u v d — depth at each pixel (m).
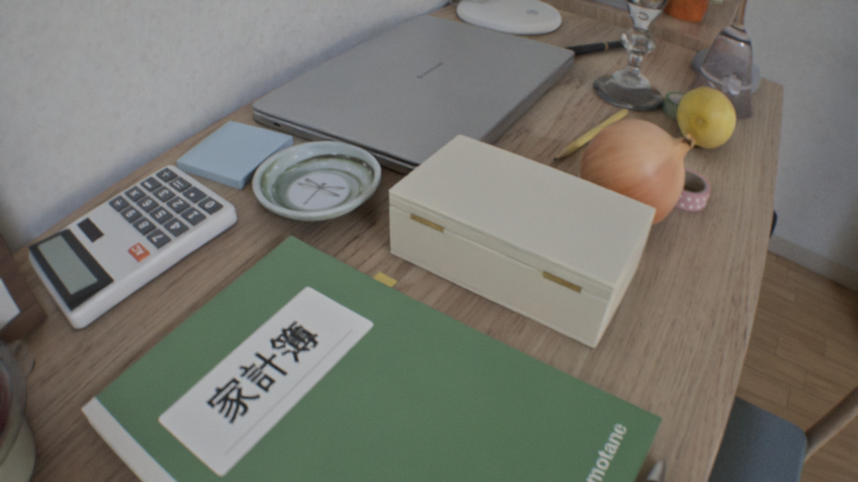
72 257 0.355
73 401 0.286
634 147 0.371
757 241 0.408
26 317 0.315
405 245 0.379
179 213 0.400
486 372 0.298
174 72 0.482
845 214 1.285
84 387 0.295
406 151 0.459
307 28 0.609
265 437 0.264
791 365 1.167
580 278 0.308
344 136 0.477
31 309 0.318
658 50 0.716
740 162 0.500
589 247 0.321
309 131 0.497
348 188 0.435
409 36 0.658
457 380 0.294
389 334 0.318
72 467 0.252
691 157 0.501
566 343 0.334
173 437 0.259
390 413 0.278
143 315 0.342
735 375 0.309
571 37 0.727
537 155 0.492
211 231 0.395
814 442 0.559
